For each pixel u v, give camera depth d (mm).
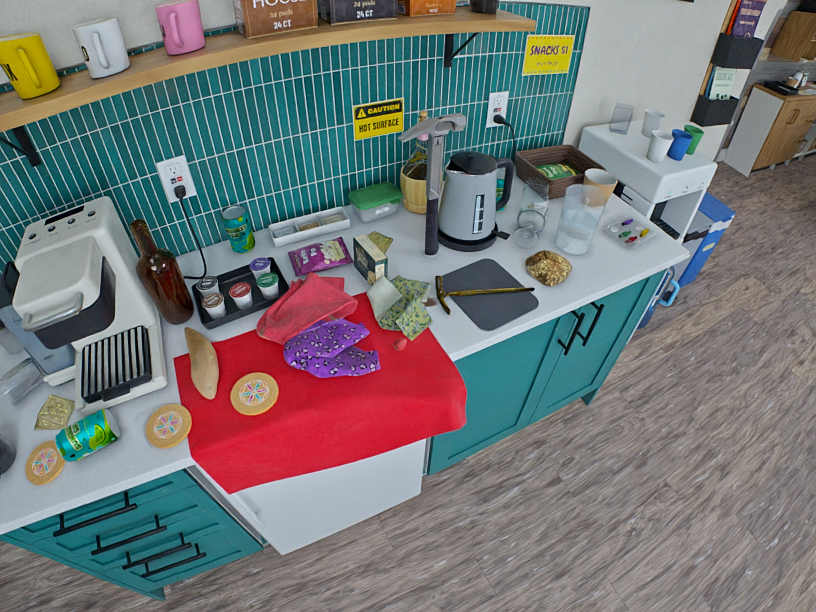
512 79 1223
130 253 837
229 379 851
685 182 1299
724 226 2084
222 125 948
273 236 1168
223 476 797
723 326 2199
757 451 1670
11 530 627
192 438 758
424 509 1557
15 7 587
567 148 1441
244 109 947
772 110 3071
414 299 966
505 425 1521
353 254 1121
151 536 940
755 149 3371
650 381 1950
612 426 1791
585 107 1431
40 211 842
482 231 1107
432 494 1597
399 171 1283
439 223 1144
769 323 2222
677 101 1628
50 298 581
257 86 924
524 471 1660
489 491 1605
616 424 1797
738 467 1625
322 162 1147
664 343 2111
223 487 816
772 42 2850
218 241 1156
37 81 560
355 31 759
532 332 1121
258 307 968
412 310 952
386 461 1202
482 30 868
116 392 760
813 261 2686
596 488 1603
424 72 1090
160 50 735
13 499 641
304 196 1193
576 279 1072
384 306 980
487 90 1215
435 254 1108
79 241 671
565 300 1020
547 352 1236
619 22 1219
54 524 741
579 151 1406
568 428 1788
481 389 1212
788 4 2613
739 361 2028
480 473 1656
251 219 1162
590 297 1038
